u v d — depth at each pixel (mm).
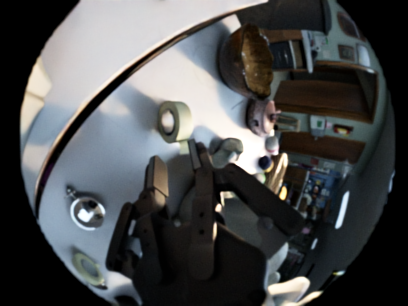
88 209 123
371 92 1586
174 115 163
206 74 245
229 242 61
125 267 65
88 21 57
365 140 1627
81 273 70
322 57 1366
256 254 53
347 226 1914
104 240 147
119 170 163
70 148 115
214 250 55
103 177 148
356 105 1615
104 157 147
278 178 607
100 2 54
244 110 358
